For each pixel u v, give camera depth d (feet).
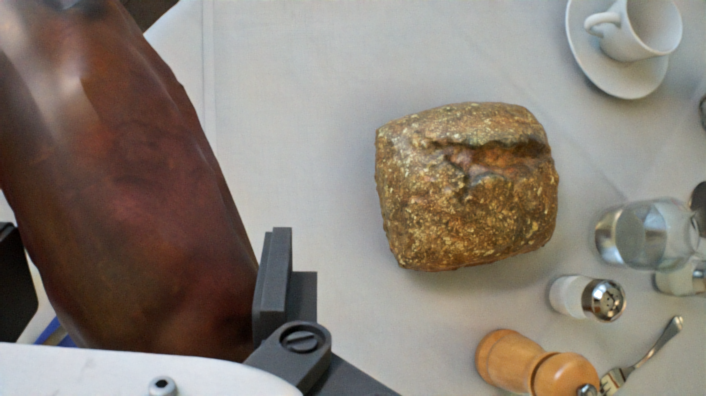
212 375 0.260
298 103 1.634
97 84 0.447
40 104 0.423
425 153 1.462
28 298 0.491
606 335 1.770
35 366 0.251
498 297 1.705
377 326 1.627
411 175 1.455
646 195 1.842
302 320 0.377
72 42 0.451
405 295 1.650
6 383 0.238
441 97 1.720
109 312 0.414
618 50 1.714
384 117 1.679
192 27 1.597
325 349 0.351
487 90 1.751
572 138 1.795
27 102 0.422
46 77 0.430
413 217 1.461
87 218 0.415
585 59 1.783
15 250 0.469
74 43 0.452
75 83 0.435
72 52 0.448
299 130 1.628
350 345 1.608
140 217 0.428
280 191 1.605
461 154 1.451
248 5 1.628
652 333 1.808
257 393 0.253
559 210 1.768
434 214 1.438
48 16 0.449
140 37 0.562
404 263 1.520
